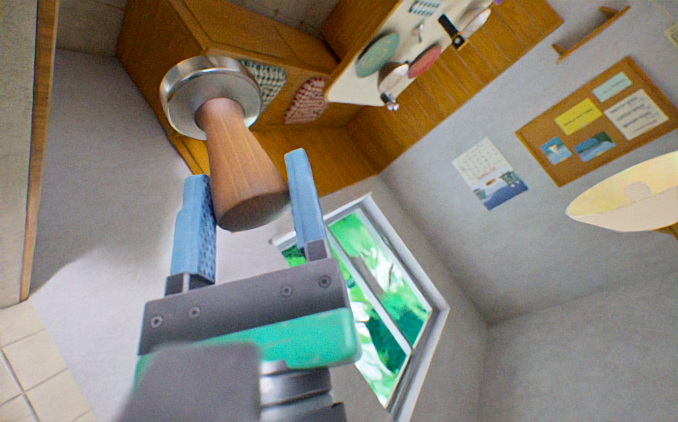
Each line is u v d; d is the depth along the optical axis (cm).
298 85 149.9
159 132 123.2
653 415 111.3
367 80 122.3
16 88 30.8
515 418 144.3
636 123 156.7
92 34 116.6
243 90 17.2
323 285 10.6
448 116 200.4
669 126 151.2
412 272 211.1
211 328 10.4
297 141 186.2
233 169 14.5
